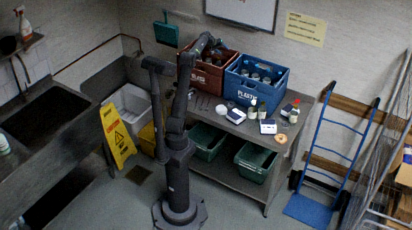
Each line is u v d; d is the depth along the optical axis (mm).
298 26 2425
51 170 2405
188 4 2838
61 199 2756
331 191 3112
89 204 2967
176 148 2323
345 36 2270
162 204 2834
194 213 2810
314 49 2459
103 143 2896
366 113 2476
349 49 2306
